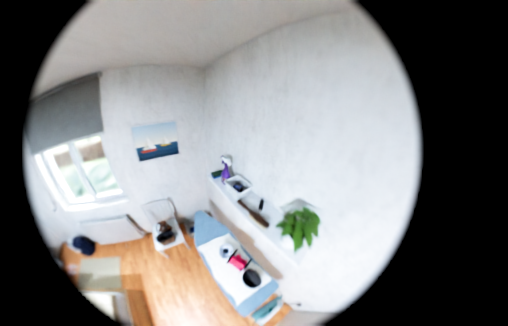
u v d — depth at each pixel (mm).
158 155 1045
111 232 738
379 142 102
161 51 514
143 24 205
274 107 467
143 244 1049
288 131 432
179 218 1538
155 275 655
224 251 659
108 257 538
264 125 547
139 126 835
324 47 170
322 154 308
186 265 925
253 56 470
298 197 418
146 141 923
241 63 563
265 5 158
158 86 816
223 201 1197
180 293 512
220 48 575
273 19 228
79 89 314
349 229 168
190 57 698
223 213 1278
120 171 834
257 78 502
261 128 569
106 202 800
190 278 747
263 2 145
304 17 147
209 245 713
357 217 152
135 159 913
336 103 222
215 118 1000
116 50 293
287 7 133
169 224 1200
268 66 419
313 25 147
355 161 189
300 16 152
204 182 1568
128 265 616
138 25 196
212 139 1138
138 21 172
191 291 570
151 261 835
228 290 343
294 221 303
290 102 388
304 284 253
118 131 728
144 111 829
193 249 1192
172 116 1011
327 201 286
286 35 266
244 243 942
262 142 582
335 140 254
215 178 858
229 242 748
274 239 369
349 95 169
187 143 1214
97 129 565
